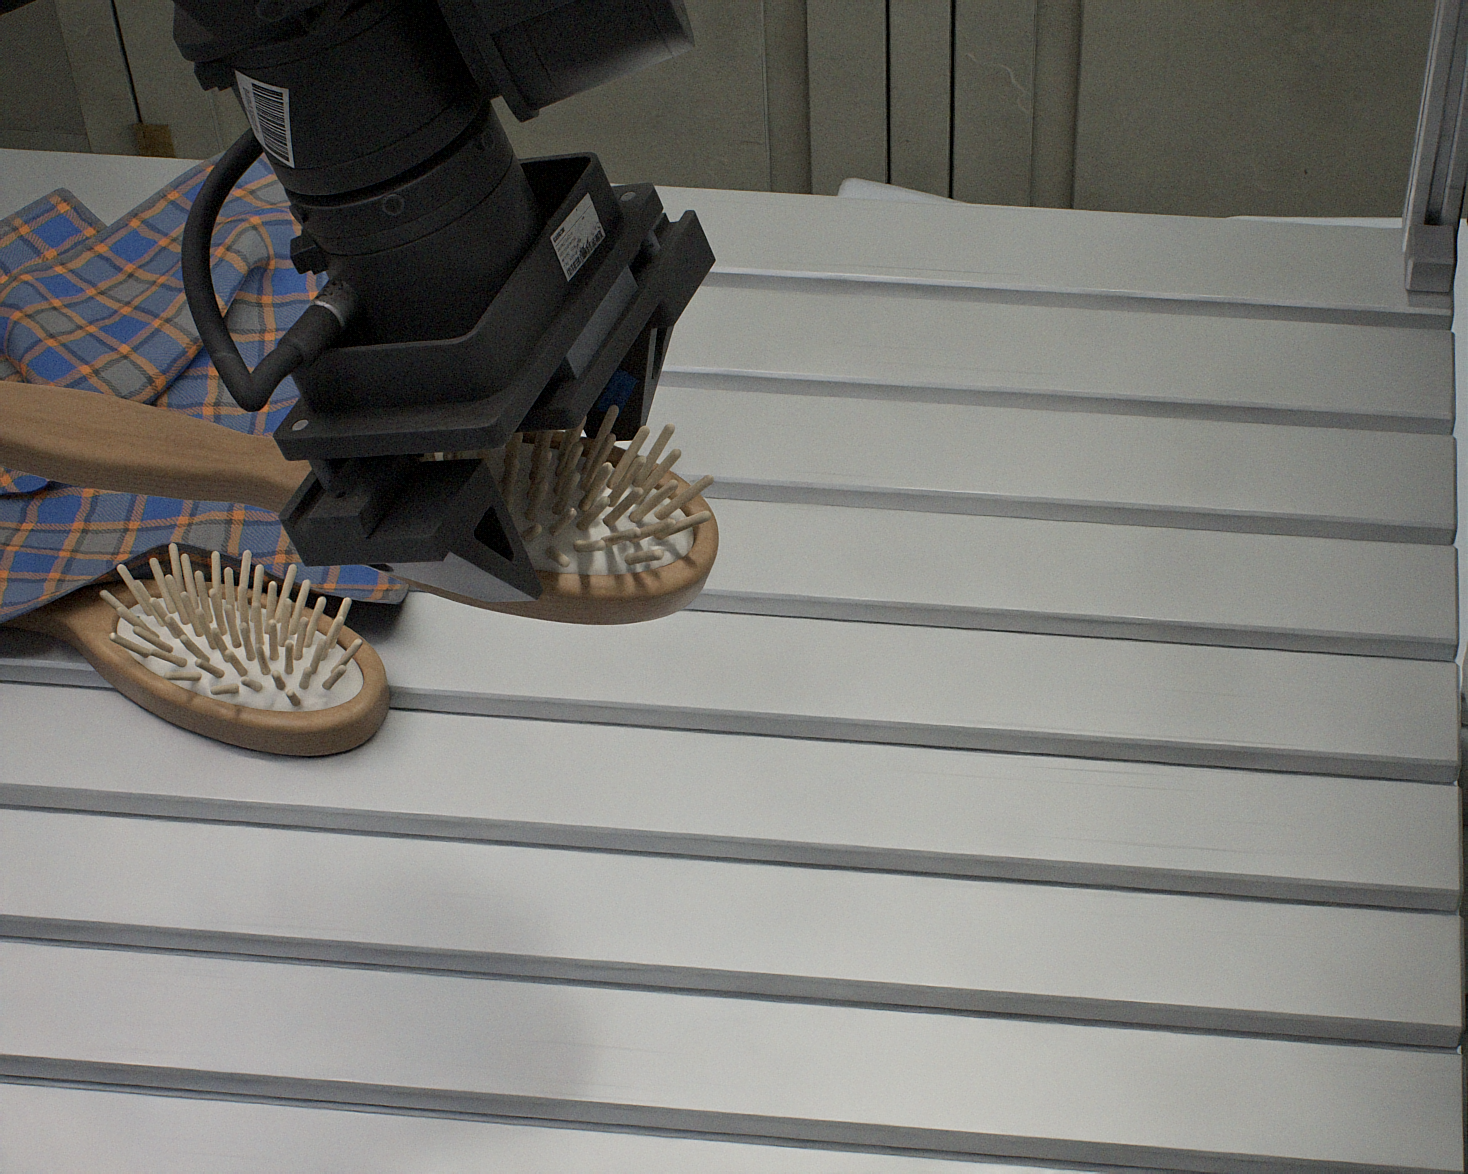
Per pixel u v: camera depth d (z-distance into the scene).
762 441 1.270
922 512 1.247
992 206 1.344
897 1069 1.100
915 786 1.170
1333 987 1.116
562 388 0.889
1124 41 2.203
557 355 0.877
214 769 1.182
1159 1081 1.095
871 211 1.344
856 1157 1.081
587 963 1.130
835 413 1.278
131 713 1.198
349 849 1.160
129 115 2.362
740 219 1.343
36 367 1.267
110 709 1.200
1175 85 2.227
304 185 0.855
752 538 1.241
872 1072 1.100
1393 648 1.210
